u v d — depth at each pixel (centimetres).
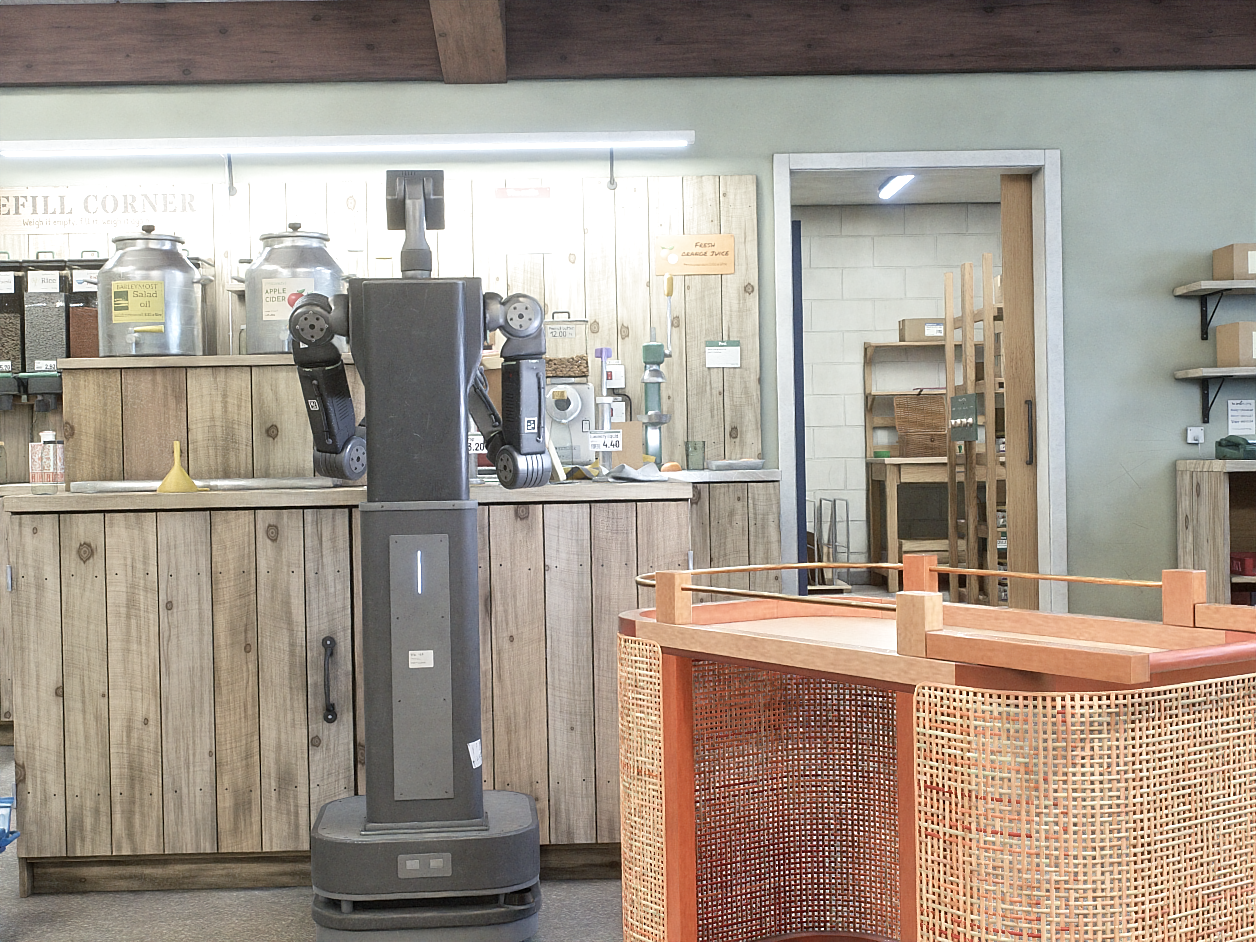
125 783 365.8
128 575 365.4
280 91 624.8
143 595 365.5
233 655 366.1
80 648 365.3
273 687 366.3
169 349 401.4
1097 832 181.5
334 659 366.6
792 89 629.0
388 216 337.1
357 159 625.6
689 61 621.0
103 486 384.2
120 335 399.6
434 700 315.2
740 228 626.7
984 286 878.3
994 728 184.6
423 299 316.2
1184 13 624.9
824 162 627.9
